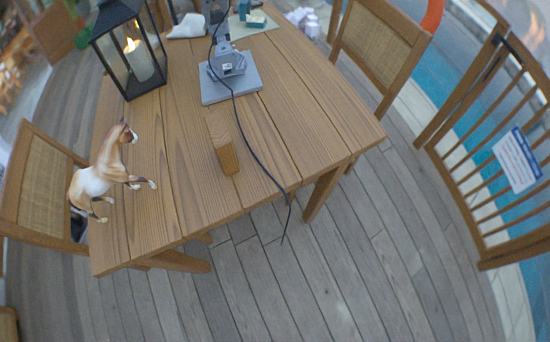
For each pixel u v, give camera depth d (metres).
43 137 0.458
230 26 0.615
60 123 1.540
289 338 0.846
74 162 0.626
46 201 0.419
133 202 0.360
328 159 0.392
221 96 0.450
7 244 0.916
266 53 0.539
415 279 0.918
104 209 0.353
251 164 0.390
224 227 1.090
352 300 0.909
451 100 0.866
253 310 0.909
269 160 0.393
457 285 0.858
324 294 0.932
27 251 0.932
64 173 0.542
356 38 0.731
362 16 0.657
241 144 0.410
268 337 0.851
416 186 1.159
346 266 0.985
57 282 0.876
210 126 0.313
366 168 1.222
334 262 0.998
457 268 0.903
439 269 0.921
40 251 0.953
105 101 0.498
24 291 0.776
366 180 1.188
